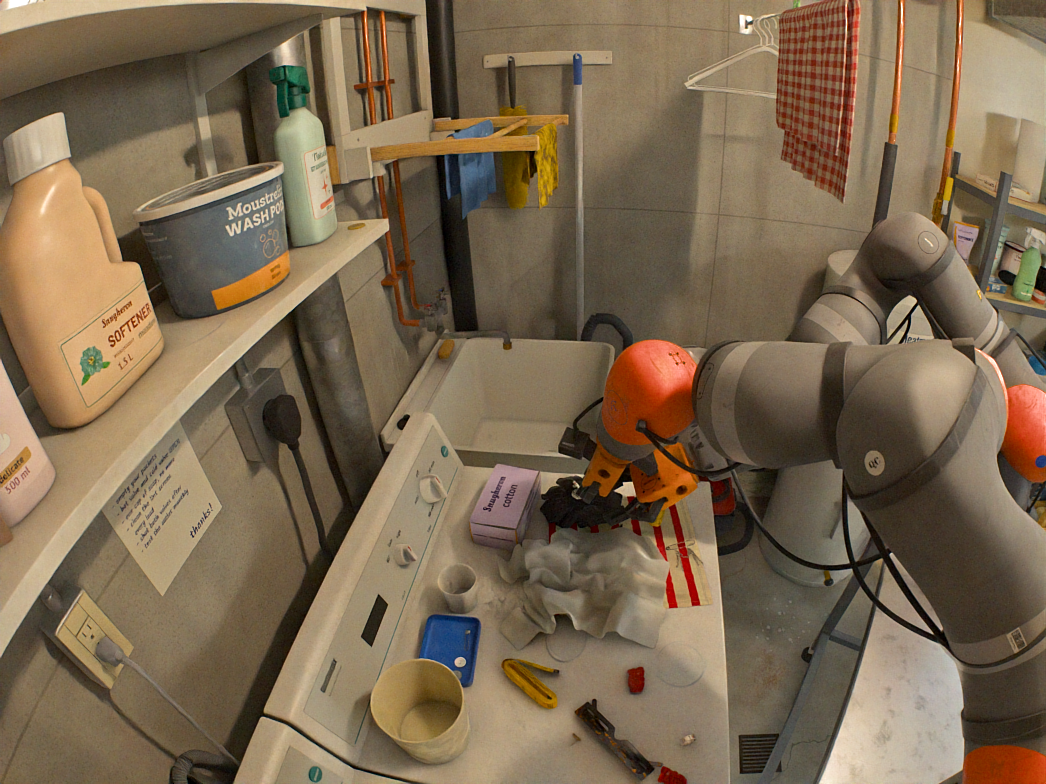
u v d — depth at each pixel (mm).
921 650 786
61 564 425
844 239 1631
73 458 301
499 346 1782
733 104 1442
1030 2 738
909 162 1423
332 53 812
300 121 572
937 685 721
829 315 779
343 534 1184
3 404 225
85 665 403
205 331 462
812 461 514
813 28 714
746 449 529
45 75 259
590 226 1750
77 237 293
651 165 1601
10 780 252
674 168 1595
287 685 602
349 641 713
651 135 1543
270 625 876
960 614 327
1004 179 1094
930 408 319
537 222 1764
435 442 1085
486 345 1786
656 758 653
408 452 1000
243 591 803
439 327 1441
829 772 639
